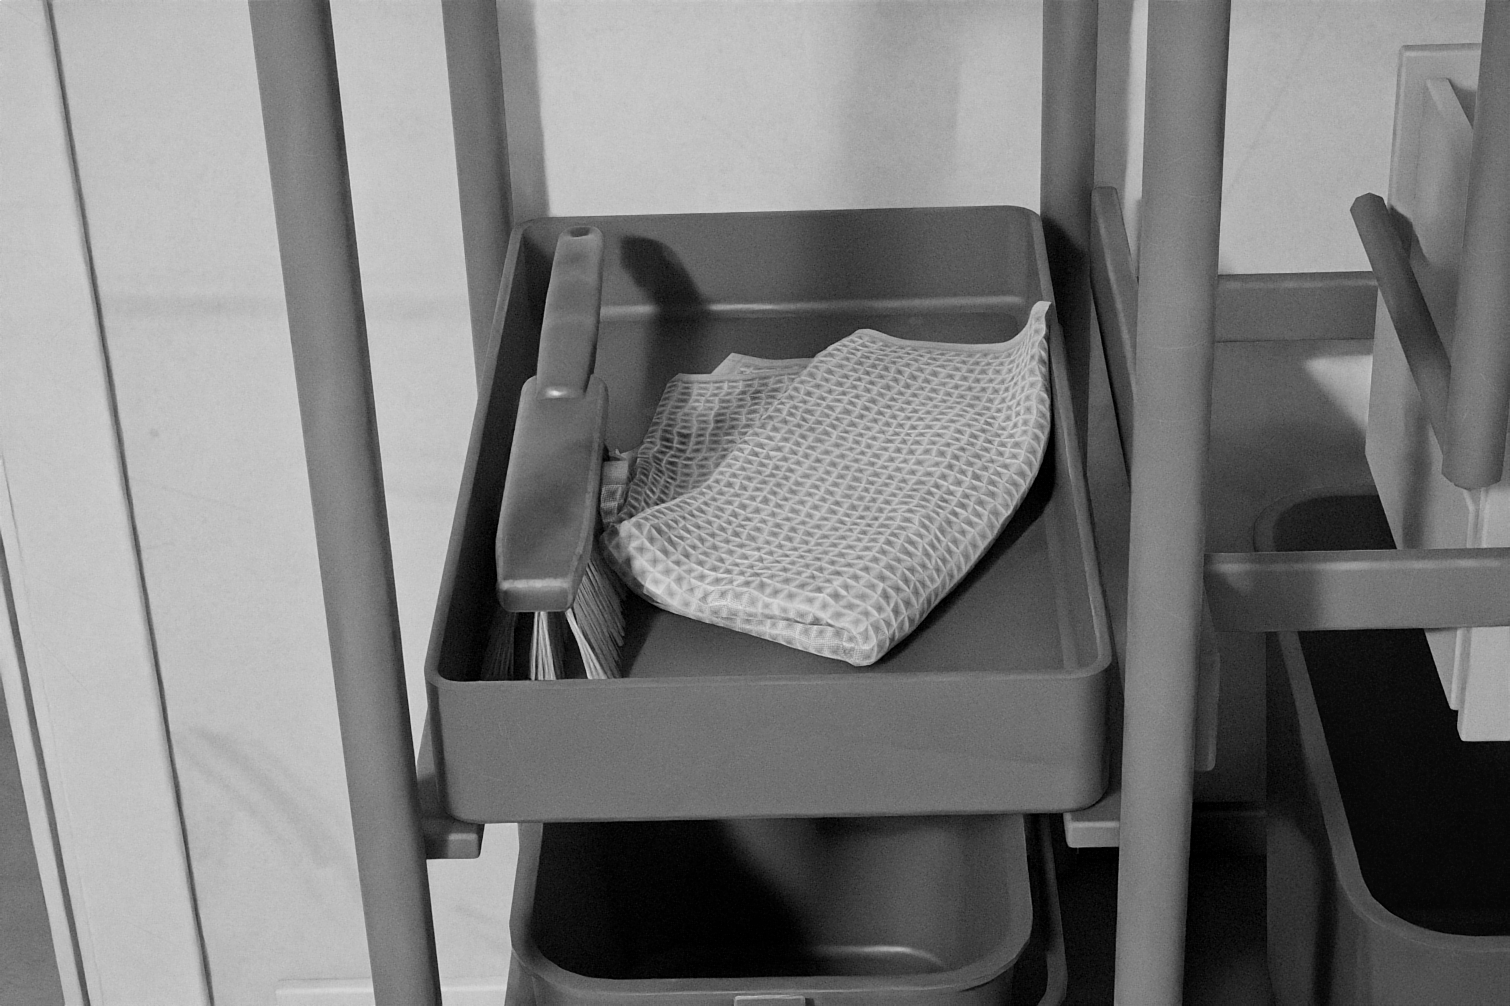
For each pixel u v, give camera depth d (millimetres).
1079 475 1153
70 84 1407
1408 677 1459
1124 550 1528
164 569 1543
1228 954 1511
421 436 1501
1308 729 1246
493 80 1352
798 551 1158
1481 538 1102
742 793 1060
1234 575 1096
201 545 1536
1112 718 1119
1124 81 1398
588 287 1261
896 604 1128
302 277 931
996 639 1146
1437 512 1166
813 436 1241
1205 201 914
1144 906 1051
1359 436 1492
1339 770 1485
